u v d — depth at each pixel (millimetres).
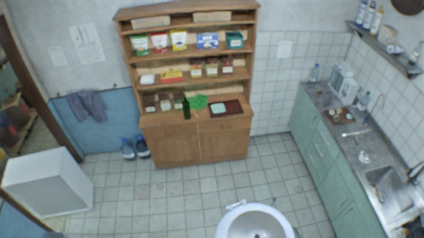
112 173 2671
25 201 1885
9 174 1718
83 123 2496
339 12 1988
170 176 2660
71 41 1797
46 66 1900
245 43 2022
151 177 2646
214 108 2310
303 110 2586
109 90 2249
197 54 1889
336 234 1983
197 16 1680
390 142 1811
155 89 2325
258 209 1341
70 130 2536
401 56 1500
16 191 1746
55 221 2148
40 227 1667
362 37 2044
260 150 2932
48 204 2033
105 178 2614
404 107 1618
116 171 2694
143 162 2803
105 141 2765
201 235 2150
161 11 1558
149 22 1644
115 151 2923
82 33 1771
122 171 2697
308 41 2186
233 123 2316
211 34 1880
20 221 1414
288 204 2375
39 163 1841
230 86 2450
